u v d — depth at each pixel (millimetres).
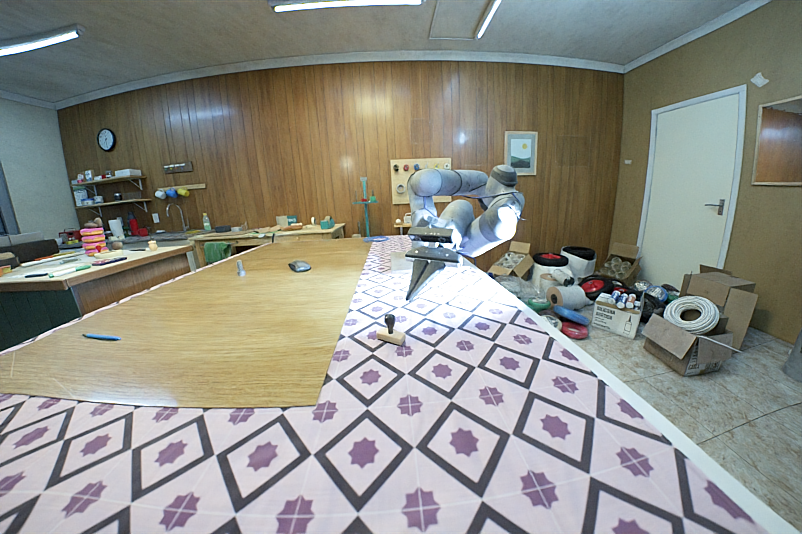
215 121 2414
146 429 260
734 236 1578
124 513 166
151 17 1423
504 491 198
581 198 2804
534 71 2433
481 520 177
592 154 2678
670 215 2154
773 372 997
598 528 155
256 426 277
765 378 976
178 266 1173
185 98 2333
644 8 1466
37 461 195
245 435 264
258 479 215
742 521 131
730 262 1619
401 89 2435
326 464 232
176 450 237
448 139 2580
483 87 2460
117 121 2330
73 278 681
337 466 230
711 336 1072
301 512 187
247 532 169
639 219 2516
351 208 2718
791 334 1170
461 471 220
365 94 2431
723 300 1306
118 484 190
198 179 2551
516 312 540
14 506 158
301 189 2639
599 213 2861
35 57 1437
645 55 2093
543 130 2593
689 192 1942
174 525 165
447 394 321
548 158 2672
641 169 2431
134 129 2369
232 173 2557
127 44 1630
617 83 2482
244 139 2478
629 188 2613
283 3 1517
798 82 1048
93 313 595
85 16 1226
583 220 2874
